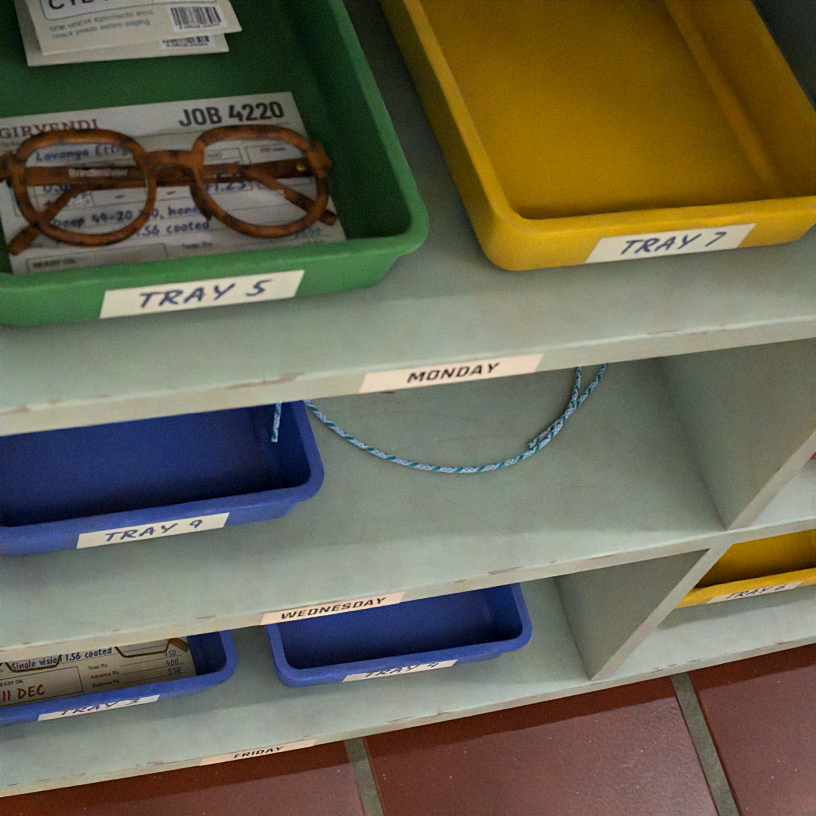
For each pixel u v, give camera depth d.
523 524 0.825
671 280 0.643
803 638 1.069
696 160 0.679
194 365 0.581
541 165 0.661
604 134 0.678
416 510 0.820
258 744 0.966
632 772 1.117
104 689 0.964
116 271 0.549
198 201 0.604
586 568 0.832
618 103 0.690
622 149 0.674
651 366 0.898
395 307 0.611
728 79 0.704
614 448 0.861
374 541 0.805
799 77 0.729
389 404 0.854
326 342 0.597
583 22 0.717
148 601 0.767
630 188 0.662
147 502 0.793
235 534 0.795
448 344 0.605
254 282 0.581
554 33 0.709
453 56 0.689
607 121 0.683
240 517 0.783
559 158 0.665
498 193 0.599
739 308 0.641
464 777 1.096
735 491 0.830
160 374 0.577
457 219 0.641
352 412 0.847
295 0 0.675
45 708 0.915
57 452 0.800
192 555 0.785
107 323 0.585
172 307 0.584
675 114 0.693
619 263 0.643
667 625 1.057
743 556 1.093
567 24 0.714
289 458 0.802
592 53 0.706
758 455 0.804
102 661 0.974
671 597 0.917
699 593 1.029
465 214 0.643
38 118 0.629
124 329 0.585
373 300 0.611
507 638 1.014
